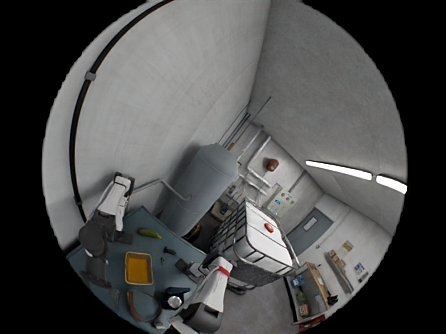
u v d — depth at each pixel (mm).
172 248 503
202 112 698
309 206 2752
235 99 1061
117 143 262
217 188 863
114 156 275
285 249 1012
